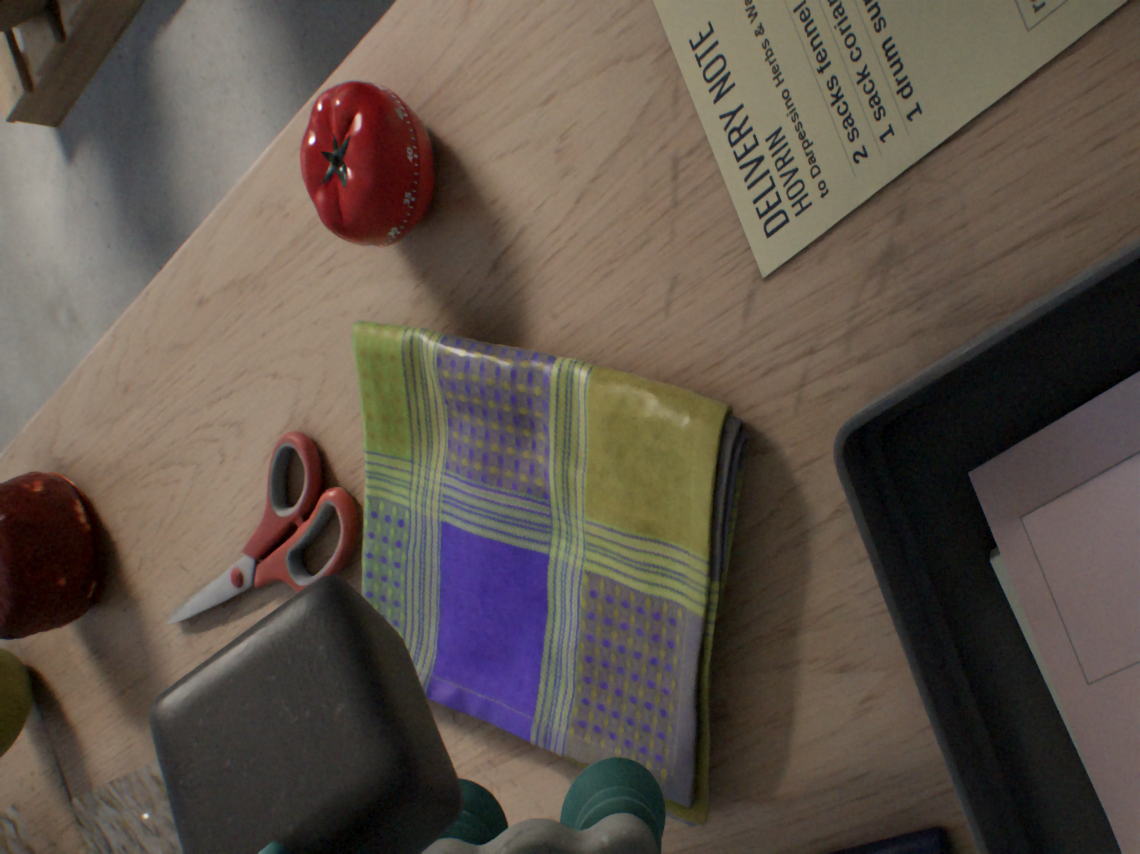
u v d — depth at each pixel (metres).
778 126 0.330
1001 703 0.325
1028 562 0.300
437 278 0.415
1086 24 0.280
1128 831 0.299
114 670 0.591
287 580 0.480
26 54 1.765
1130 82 0.279
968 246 0.309
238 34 1.621
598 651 0.390
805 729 0.367
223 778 0.078
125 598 0.572
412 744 0.083
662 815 0.232
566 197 0.377
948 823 0.345
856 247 0.326
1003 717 0.325
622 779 0.225
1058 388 0.299
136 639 0.574
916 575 0.329
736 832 0.390
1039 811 0.325
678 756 0.369
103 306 1.932
